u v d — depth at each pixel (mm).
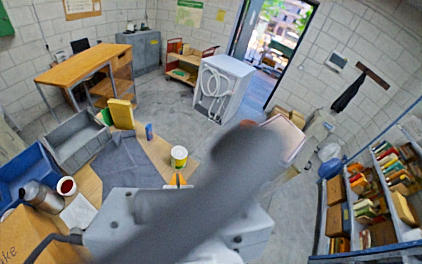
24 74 1121
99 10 1561
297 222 1420
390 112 1232
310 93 2062
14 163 380
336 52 1436
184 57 2431
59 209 407
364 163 1455
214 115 2234
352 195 1128
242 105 2818
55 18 1116
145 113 2118
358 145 1728
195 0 2036
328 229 1183
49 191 369
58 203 402
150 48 2605
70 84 808
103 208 94
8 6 605
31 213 276
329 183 1639
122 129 785
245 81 1918
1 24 601
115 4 1715
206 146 1941
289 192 1694
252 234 89
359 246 744
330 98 1901
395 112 1142
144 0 2092
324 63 1676
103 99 1778
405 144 810
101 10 1596
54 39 1265
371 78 1334
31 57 1109
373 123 1532
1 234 183
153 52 2742
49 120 1591
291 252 1170
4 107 1023
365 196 1084
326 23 1341
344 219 1070
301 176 1915
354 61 1390
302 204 1597
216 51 2513
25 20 824
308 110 2241
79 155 541
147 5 2223
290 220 1430
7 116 1094
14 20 725
